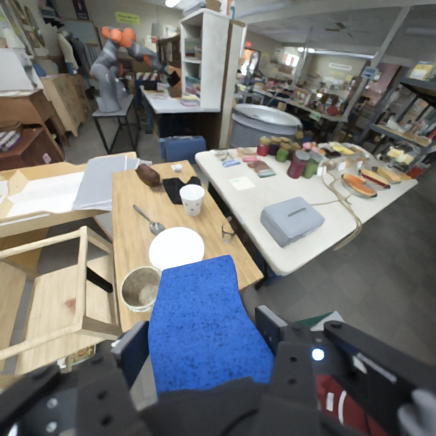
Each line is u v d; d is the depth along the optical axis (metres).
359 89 2.845
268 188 0.696
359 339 0.053
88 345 0.413
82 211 0.781
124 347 0.064
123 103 1.905
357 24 3.333
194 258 0.440
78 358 0.646
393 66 5.542
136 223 0.495
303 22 4.115
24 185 0.881
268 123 1.122
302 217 0.489
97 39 3.966
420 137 1.181
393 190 0.923
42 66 1.912
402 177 1.082
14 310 0.378
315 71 8.555
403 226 1.886
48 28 2.858
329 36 4.697
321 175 0.876
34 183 0.918
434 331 0.994
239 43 1.281
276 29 5.332
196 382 0.068
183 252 0.447
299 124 1.173
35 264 0.943
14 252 0.384
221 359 0.076
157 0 4.146
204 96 1.546
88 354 0.667
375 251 1.499
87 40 3.887
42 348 0.383
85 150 2.085
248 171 0.772
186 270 0.128
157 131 2.195
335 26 3.802
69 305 0.472
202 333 0.088
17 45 1.434
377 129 1.383
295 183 0.763
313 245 0.508
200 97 1.550
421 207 2.366
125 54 5.079
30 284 0.867
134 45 1.430
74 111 2.384
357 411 0.243
